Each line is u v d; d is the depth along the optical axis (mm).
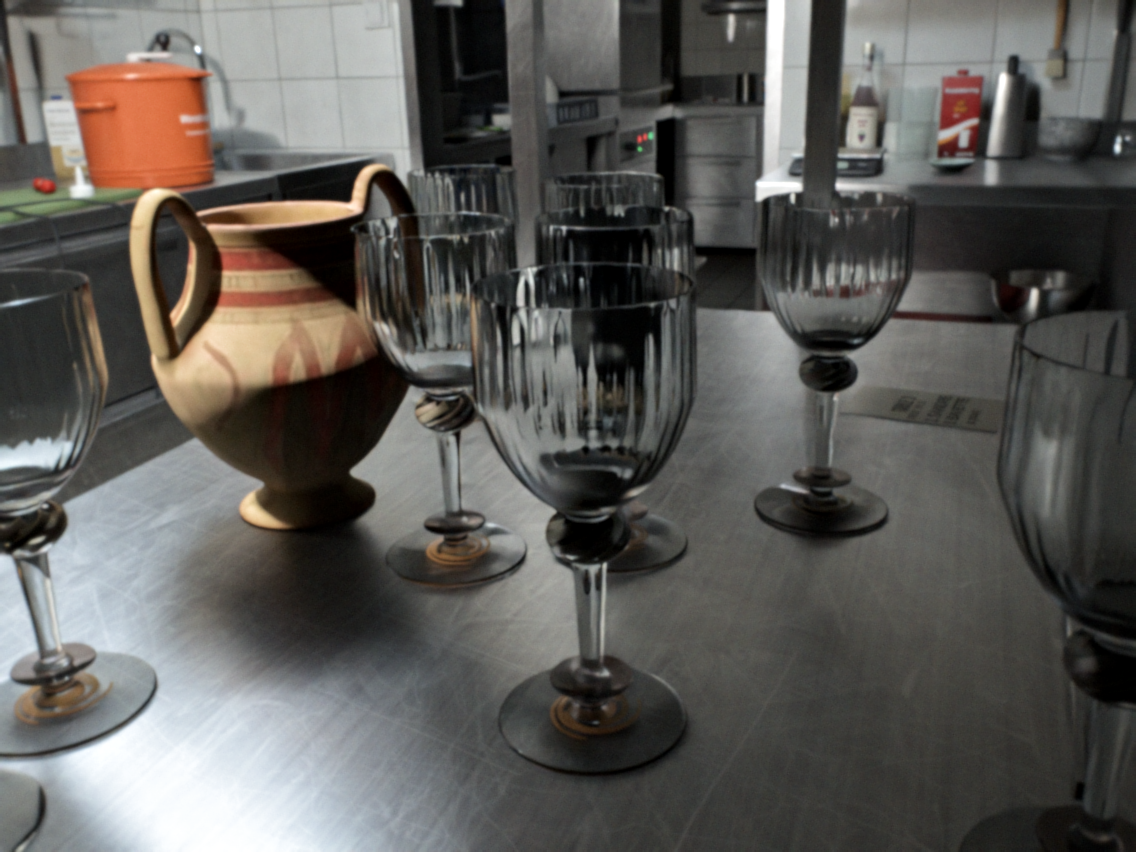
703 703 439
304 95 3206
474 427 776
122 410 2221
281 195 2680
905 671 457
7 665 482
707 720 428
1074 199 1991
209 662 480
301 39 3149
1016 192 2022
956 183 2072
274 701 449
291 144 3276
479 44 4936
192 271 575
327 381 555
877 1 2582
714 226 5876
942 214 2677
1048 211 2591
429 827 372
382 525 616
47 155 2731
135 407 2238
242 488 677
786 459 698
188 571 567
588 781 394
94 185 2402
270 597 537
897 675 454
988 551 563
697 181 5828
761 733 418
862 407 793
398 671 468
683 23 6256
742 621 501
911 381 853
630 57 4888
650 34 5150
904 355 926
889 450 709
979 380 851
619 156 4938
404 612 518
